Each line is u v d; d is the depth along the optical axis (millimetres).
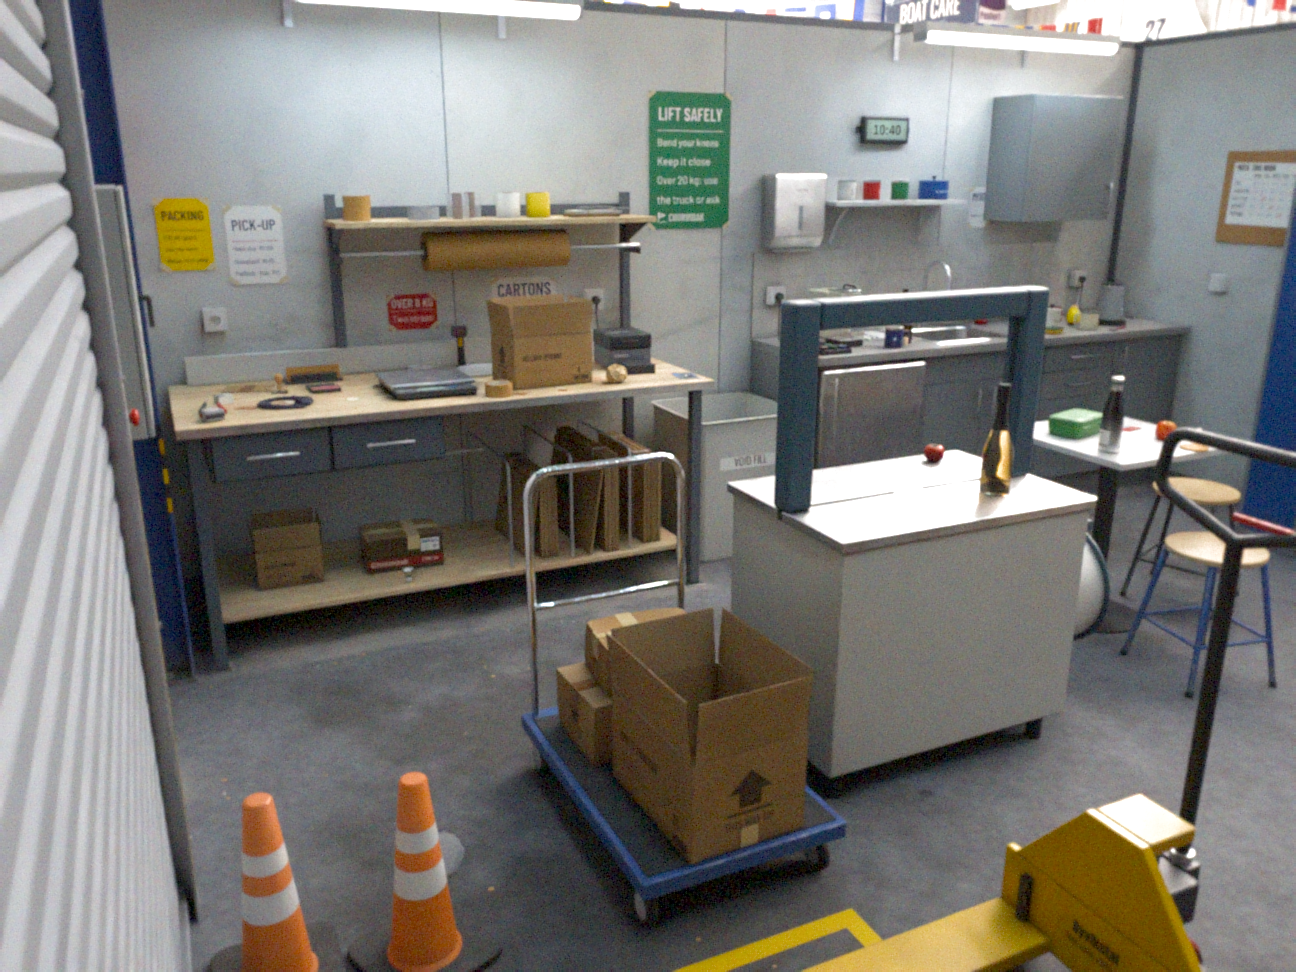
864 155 5195
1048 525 2998
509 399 3864
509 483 4087
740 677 2737
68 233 1901
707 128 4791
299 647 3905
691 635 2789
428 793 2254
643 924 2475
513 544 4443
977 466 3364
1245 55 5214
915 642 2890
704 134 4793
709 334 5081
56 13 1967
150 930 1516
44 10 1957
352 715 3419
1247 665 3776
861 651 2811
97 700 1207
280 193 4089
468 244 4196
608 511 4319
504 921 2484
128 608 2050
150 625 2332
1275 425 4799
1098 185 5513
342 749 3219
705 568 4685
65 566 1148
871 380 4815
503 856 2719
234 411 3659
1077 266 5991
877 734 2920
